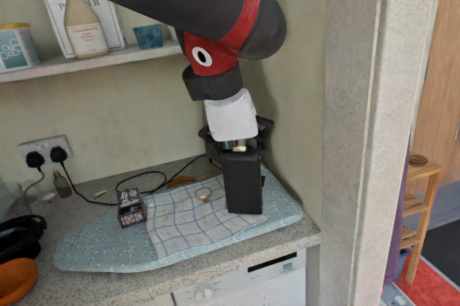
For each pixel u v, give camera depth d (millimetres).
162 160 1145
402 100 425
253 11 313
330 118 537
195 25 284
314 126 627
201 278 656
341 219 586
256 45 350
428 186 1265
